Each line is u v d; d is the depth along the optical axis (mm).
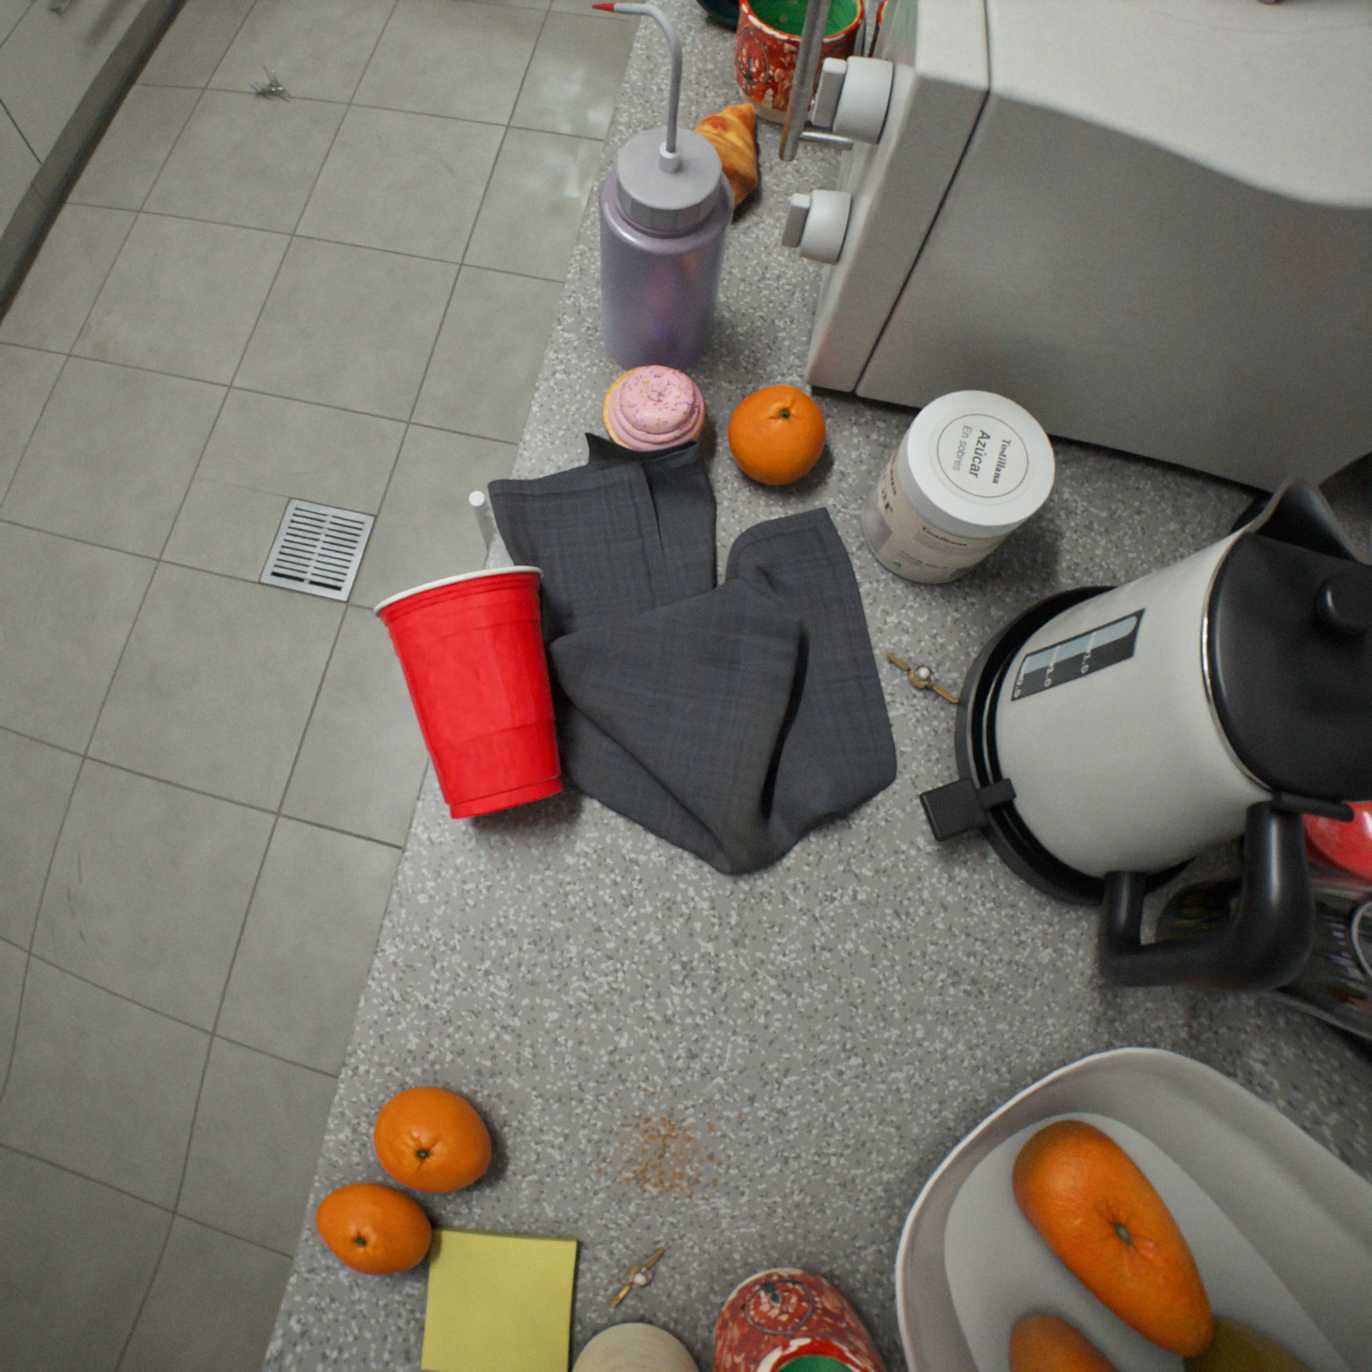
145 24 2002
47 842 1412
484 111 1892
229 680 1494
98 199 1872
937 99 370
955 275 464
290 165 1869
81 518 1612
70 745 1468
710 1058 473
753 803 488
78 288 1792
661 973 491
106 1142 1227
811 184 669
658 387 554
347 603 1532
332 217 1815
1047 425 565
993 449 480
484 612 482
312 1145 1234
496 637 482
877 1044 469
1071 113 351
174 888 1382
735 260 649
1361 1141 436
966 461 478
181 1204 1191
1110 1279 378
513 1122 466
